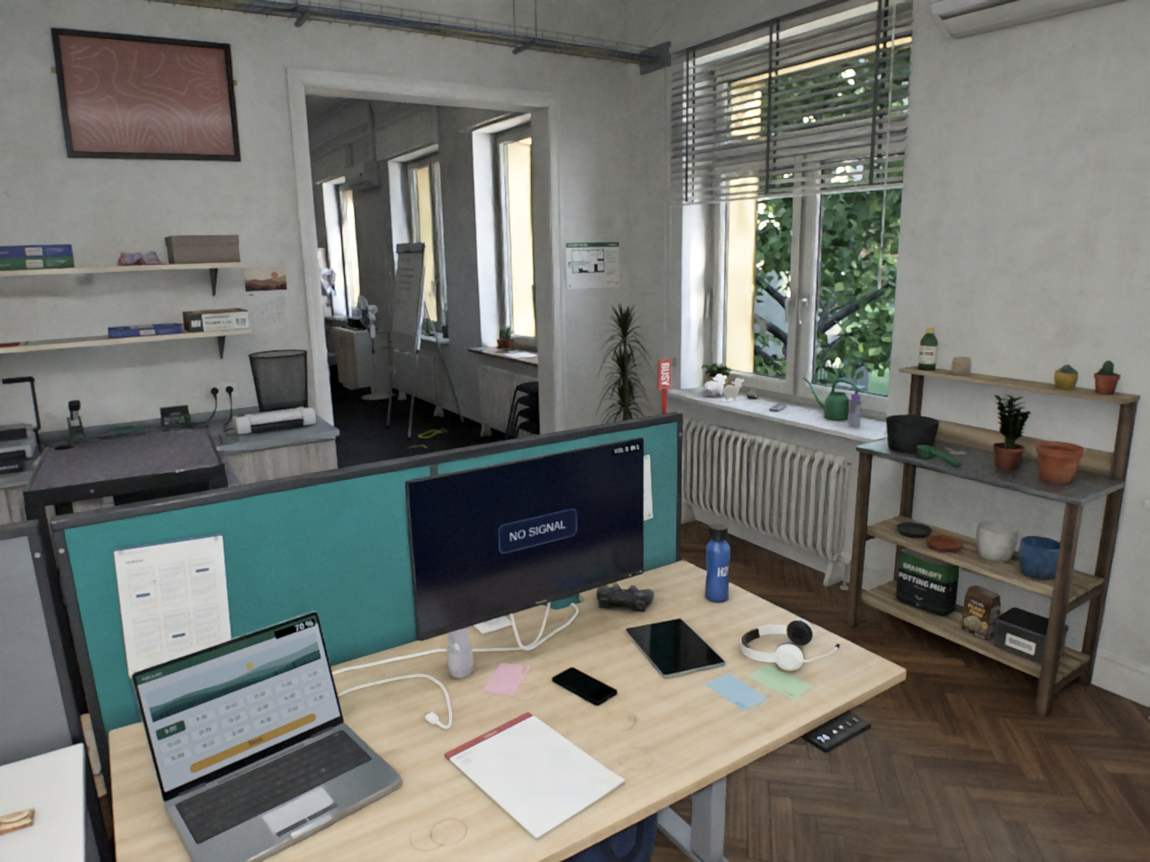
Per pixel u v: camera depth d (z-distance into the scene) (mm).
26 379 3257
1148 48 2447
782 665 1728
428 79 4107
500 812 1309
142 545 1538
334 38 3803
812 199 3991
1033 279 2892
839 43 3393
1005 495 3110
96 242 3406
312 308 3978
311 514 1726
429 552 1572
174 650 1610
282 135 3758
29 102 3166
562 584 1781
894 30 3447
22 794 1364
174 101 3461
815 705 1599
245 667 1438
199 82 3503
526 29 3943
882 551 3675
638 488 1854
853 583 3360
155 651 1588
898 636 3313
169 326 3427
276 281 3871
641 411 5190
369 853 1218
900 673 1711
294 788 1351
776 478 4014
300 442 3535
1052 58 2708
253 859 1188
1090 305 2731
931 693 2876
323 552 1758
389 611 1880
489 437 7116
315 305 3988
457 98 4215
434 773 1412
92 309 3447
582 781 1375
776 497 4036
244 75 3611
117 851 1218
